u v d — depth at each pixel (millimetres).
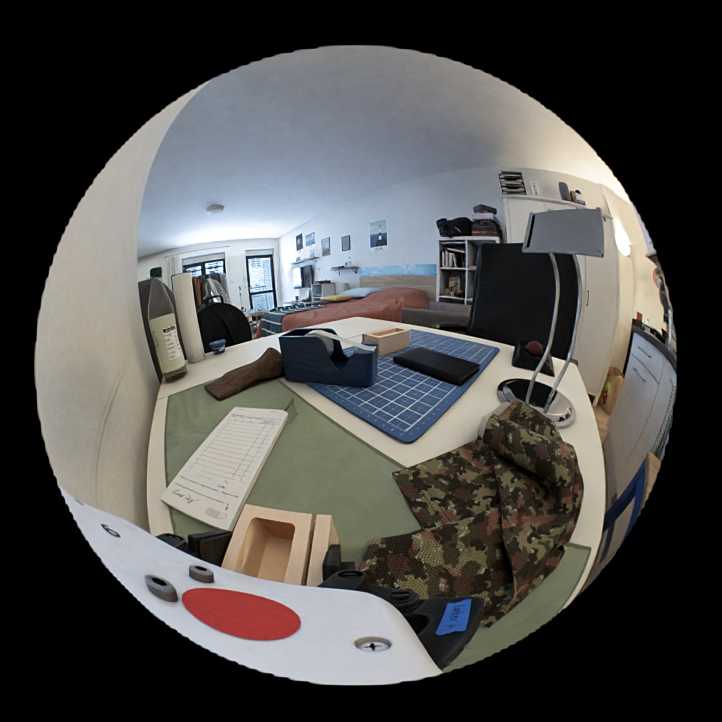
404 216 2660
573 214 122
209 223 2977
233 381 337
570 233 138
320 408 282
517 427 151
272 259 5823
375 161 1825
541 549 60
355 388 323
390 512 137
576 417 193
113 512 57
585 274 952
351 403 284
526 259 640
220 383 337
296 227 4736
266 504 142
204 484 142
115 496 76
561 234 155
